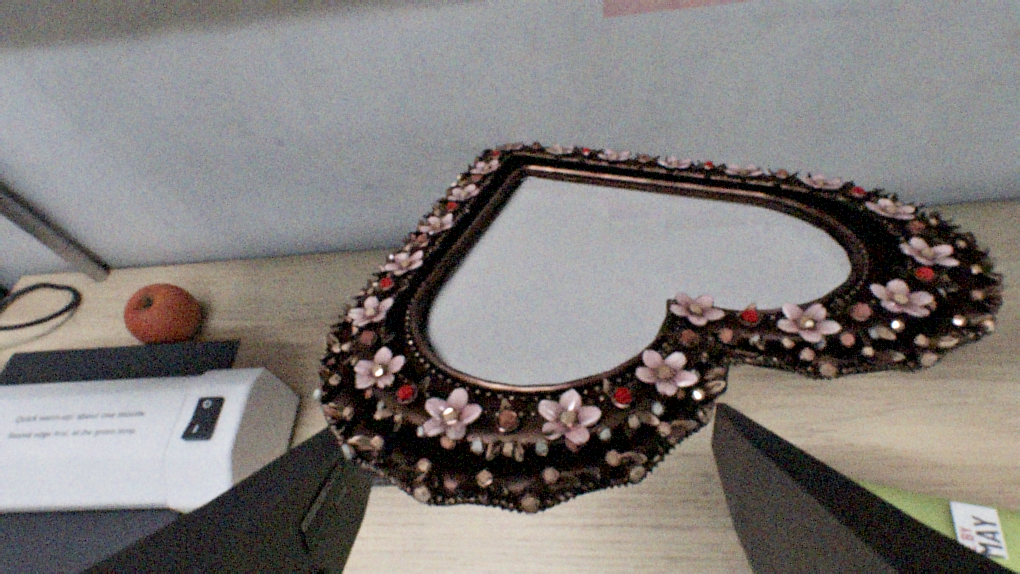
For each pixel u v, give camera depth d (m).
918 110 0.443
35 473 0.419
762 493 0.085
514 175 0.164
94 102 0.451
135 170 0.513
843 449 0.417
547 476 0.075
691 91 0.430
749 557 0.090
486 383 0.092
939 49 0.399
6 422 0.441
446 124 0.461
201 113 0.457
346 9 0.381
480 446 0.080
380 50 0.406
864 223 0.125
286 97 0.442
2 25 0.398
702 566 0.386
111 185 0.530
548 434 0.079
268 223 0.573
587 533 0.408
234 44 0.404
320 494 0.082
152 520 0.421
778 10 0.376
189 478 0.400
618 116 0.451
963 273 0.105
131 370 0.504
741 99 0.436
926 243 0.110
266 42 0.402
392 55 0.409
